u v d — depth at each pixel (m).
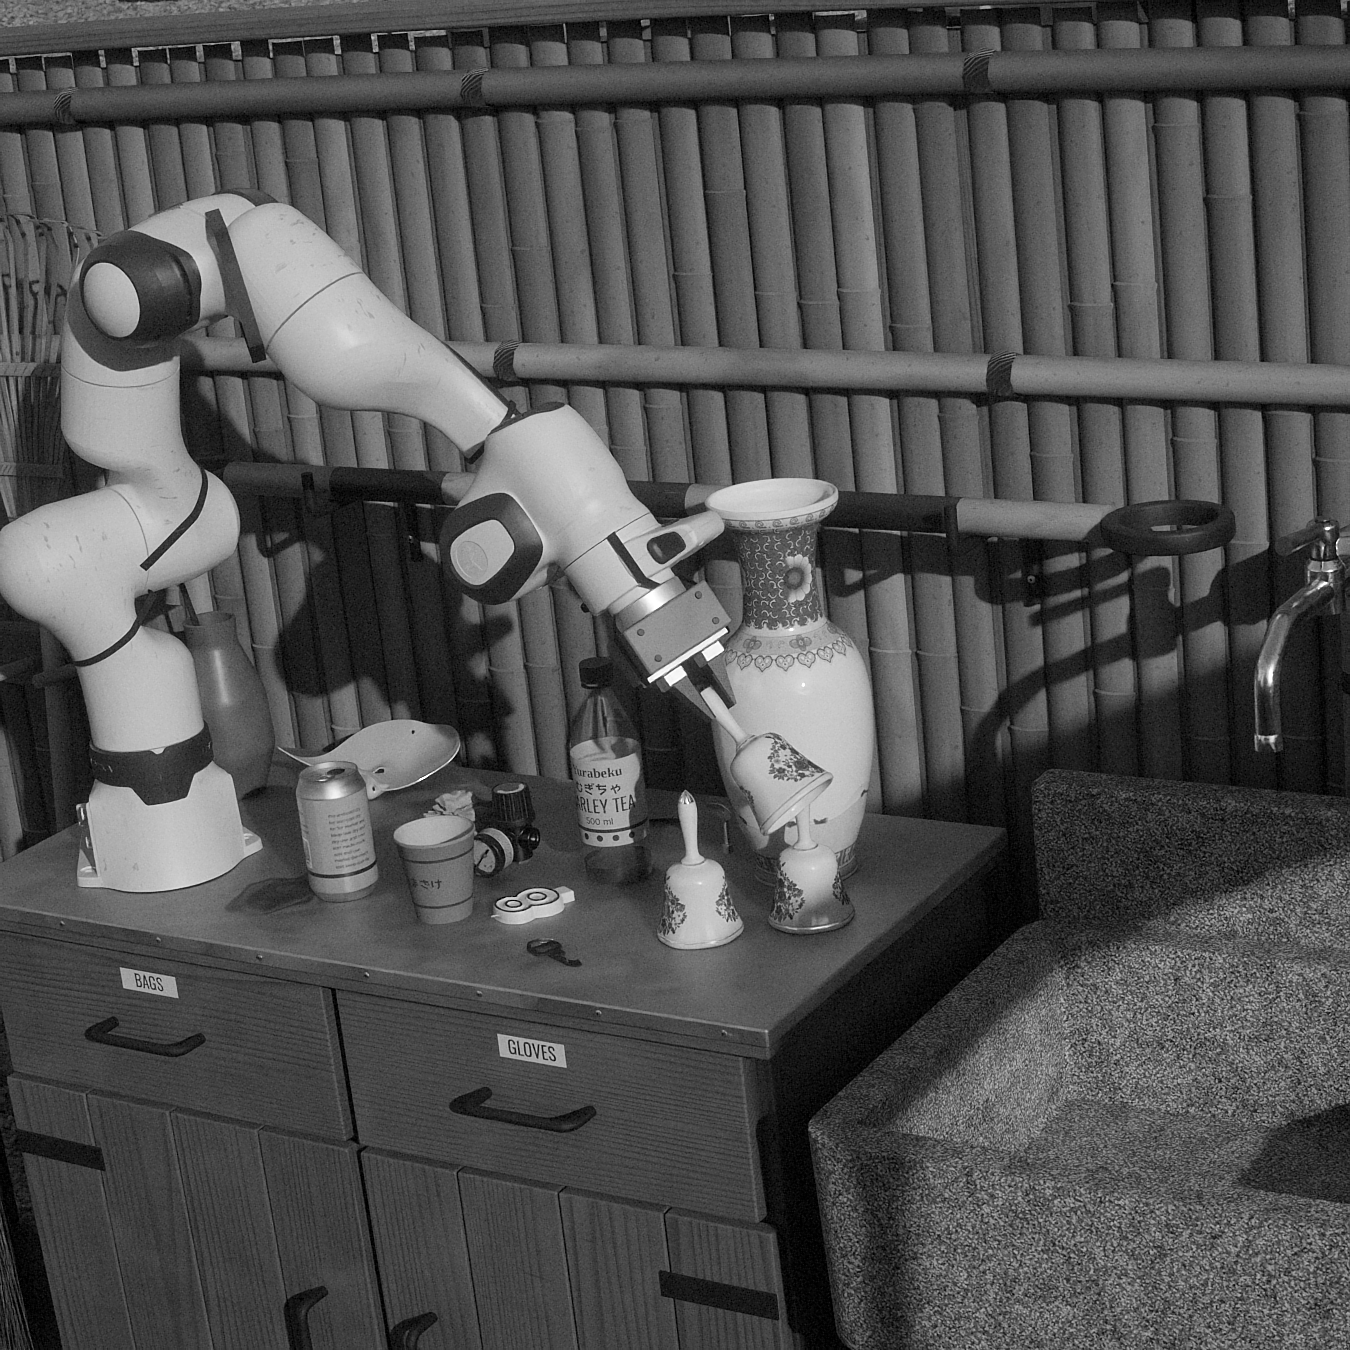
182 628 3.230
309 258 2.505
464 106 2.933
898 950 2.655
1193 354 2.624
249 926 2.739
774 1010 2.445
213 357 3.184
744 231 2.829
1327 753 2.685
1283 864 2.588
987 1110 2.575
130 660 2.787
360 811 2.755
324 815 2.741
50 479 3.170
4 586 2.735
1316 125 2.497
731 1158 2.493
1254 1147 2.582
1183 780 2.774
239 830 2.906
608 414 2.982
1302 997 2.571
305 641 3.282
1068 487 2.736
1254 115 2.526
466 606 3.145
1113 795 2.657
